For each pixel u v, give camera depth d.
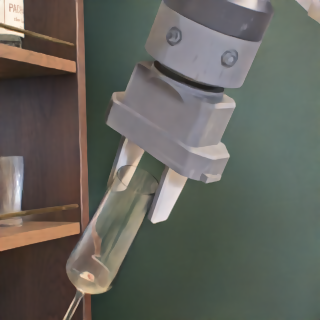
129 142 0.620
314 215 1.255
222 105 0.572
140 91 0.592
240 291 1.309
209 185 1.330
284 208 1.276
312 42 1.255
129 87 0.599
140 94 0.592
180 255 1.354
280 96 1.277
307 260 1.261
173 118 0.574
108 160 1.412
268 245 1.288
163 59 0.551
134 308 1.392
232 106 0.584
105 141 1.414
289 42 1.271
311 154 1.257
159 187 0.603
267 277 1.289
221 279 1.323
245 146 1.303
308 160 1.259
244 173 1.304
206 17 0.529
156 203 0.609
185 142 0.569
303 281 1.264
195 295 1.343
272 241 1.285
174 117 0.573
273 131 1.283
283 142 1.276
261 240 1.293
